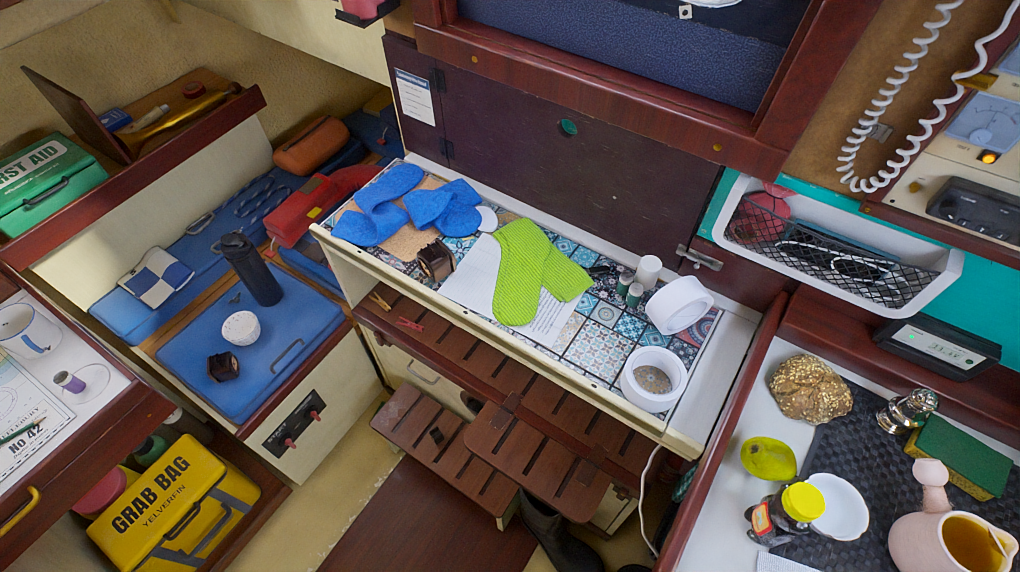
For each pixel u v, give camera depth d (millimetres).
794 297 884
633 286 944
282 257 1548
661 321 881
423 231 1096
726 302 976
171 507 1283
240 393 1274
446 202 1066
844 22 571
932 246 697
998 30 487
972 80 532
